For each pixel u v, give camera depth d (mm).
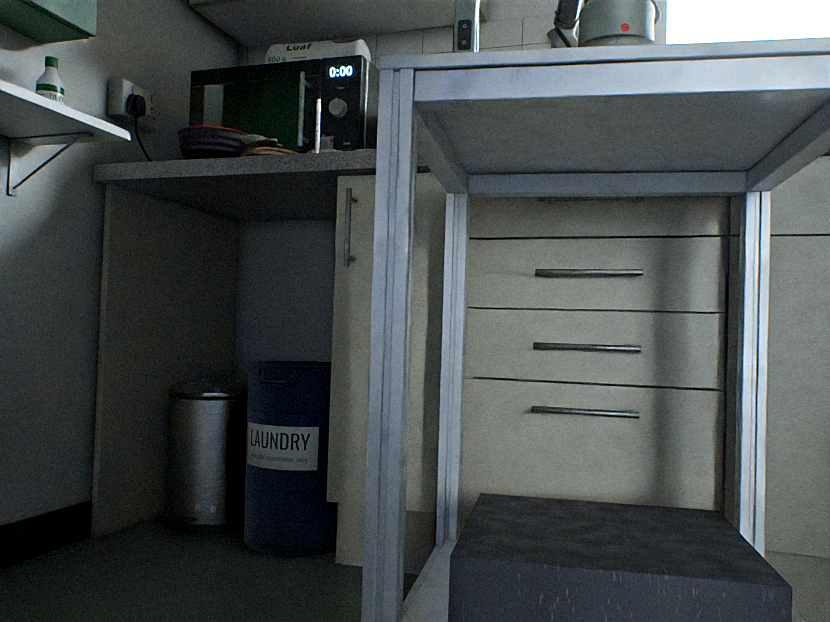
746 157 1147
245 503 1730
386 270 808
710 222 1338
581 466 1394
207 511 1809
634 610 837
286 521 1648
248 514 1705
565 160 1203
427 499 1488
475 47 1037
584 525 1042
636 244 1377
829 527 1260
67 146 1478
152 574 1501
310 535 1656
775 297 1299
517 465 1433
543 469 1417
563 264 1419
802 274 1287
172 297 2000
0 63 1490
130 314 1839
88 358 1744
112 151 1805
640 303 1371
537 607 858
